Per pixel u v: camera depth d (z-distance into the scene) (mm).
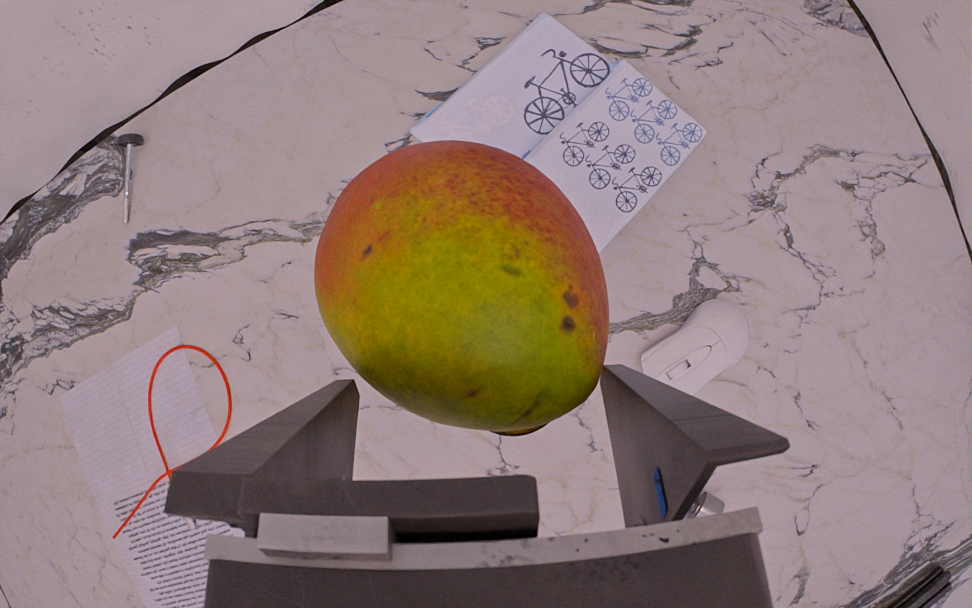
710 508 434
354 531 87
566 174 483
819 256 470
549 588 83
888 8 431
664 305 481
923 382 446
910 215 461
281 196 521
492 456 484
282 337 509
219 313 517
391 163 187
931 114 439
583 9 510
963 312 445
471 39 517
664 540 88
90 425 524
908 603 402
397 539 96
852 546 440
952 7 325
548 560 87
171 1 416
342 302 175
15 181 512
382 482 94
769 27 491
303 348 507
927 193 460
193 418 512
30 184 538
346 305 173
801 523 450
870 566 435
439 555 89
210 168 531
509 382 154
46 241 550
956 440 434
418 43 521
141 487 512
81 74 437
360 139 518
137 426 517
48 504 524
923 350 449
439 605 82
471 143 200
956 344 444
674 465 116
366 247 169
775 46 489
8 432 538
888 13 436
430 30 522
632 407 154
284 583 85
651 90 477
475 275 154
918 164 464
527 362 154
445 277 155
